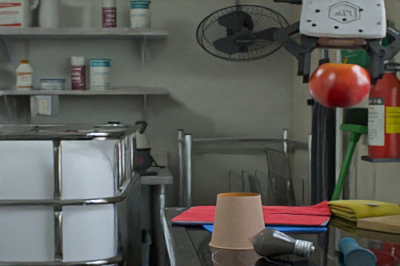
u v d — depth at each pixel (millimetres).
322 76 1045
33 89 4194
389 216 1405
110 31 3938
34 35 3969
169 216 1511
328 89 1040
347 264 1011
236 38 3967
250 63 4274
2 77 4191
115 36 4036
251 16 3878
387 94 2414
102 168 2399
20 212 2336
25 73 3982
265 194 4317
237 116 4285
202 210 1536
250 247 1177
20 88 3986
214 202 4301
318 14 1089
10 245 2341
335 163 3238
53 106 3954
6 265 2308
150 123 4256
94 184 2366
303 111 4060
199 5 4240
